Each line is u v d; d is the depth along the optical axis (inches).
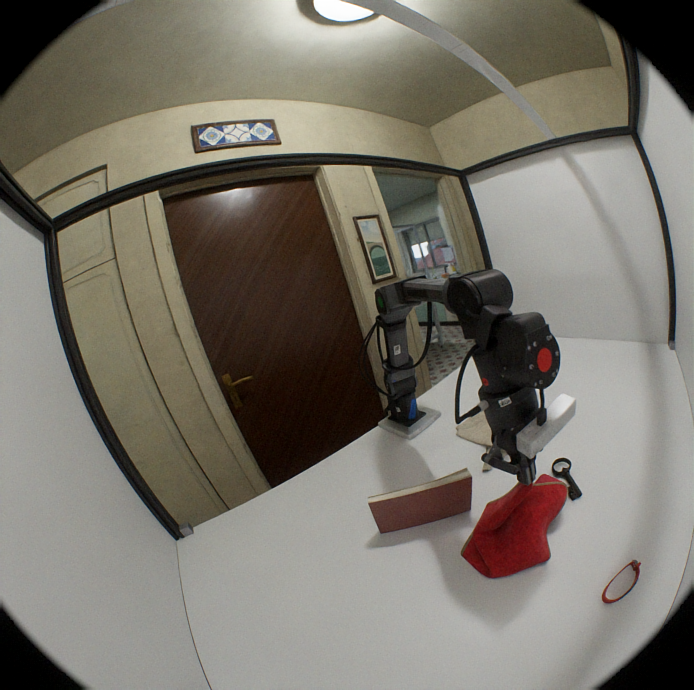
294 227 53.36
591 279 28.20
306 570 14.88
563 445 17.21
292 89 40.58
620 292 24.25
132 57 11.66
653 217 14.25
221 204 44.50
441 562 12.78
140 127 28.73
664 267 15.57
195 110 34.12
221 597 12.60
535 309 39.29
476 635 6.80
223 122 37.52
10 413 5.35
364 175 57.84
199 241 43.22
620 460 11.83
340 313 60.89
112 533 10.03
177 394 40.00
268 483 52.22
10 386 5.89
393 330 24.42
